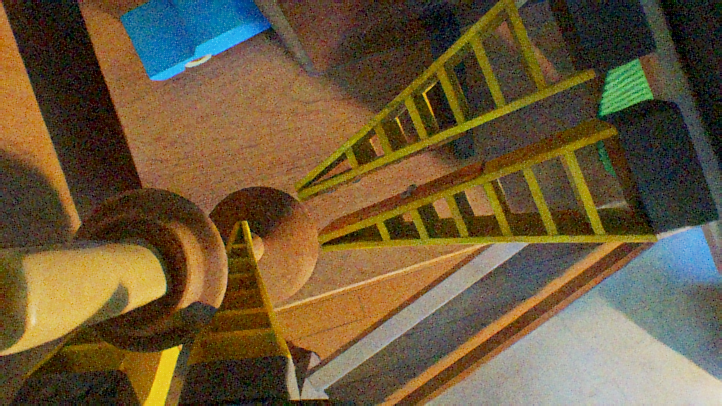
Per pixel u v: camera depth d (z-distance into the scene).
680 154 0.102
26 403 0.120
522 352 0.524
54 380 0.126
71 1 0.691
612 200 0.461
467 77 0.453
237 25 0.402
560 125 0.456
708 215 0.103
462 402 0.529
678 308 0.518
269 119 0.457
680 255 0.514
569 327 0.521
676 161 0.103
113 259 0.100
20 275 0.076
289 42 0.271
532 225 0.123
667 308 0.519
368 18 0.270
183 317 0.126
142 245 0.120
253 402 0.118
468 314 1.003
